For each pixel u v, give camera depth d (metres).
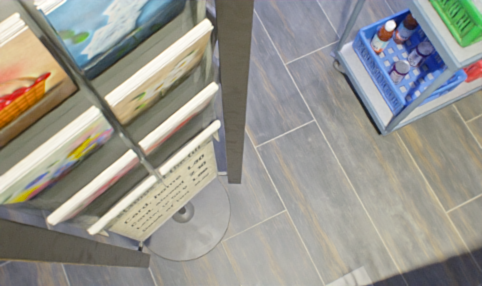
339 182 1.933
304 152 1.967
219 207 1.874
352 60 1.865
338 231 1.872
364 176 1.944
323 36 2.136
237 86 0.547
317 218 1.885
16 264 1.795
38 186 0.415
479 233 1.890
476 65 1.747
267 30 2.136
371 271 1.830
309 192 1.916
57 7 0.232
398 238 1.872
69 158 0.408
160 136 0.485
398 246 1.863
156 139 0.480
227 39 0.438
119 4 0.285
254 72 2.071
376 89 1.830
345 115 2.023
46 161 0.351
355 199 1.914
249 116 2.007
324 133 1.995
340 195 1.916
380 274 1.828
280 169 1.941
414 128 2.016
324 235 1.866
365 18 2.172
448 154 1.986
